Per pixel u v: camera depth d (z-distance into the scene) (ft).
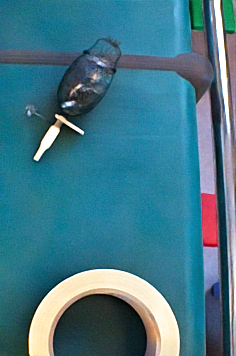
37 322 1.244
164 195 1.498
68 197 1.456
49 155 1.476
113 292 1.288
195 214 1.511
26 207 1.432
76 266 1.414
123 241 1.449
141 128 1.535
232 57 3.948
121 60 1.571
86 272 1.291
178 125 1.555
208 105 3.818
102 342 1.375
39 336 1.236
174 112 1.563
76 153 1.489
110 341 1.379
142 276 1.434
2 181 1.439
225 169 1.736
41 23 1.570
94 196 1.467
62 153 1.483
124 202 1.476
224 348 1.612
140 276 1.433
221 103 1.791
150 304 1.295
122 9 1.622
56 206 1.445
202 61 1.621
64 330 1.368
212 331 3.432
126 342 1.384
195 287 1.458
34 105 1.504
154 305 1.295
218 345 3.414
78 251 1.425
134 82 1.567
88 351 1.364
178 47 1.623
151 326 1.312
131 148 1.516
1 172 1.444
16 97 1.502
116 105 1.541
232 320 1.619
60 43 1.563
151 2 1.644
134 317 1.404
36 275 1.392
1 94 1.498
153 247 1.458
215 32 1.857
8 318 1.354
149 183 1.500
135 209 1.476
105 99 1.540
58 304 1.262
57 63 1.544
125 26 1.609
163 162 1.521
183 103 1.581
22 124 1.486
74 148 1.491
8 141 1.468
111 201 1.471
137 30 1.611
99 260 1.427
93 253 1.429
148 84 1.572
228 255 1.670
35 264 1.399
